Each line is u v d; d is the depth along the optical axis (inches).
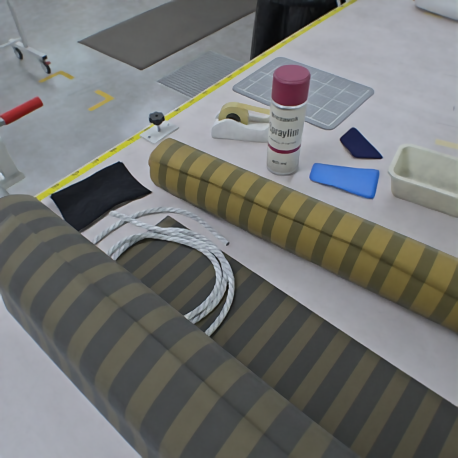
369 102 38.26
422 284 21.17
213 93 40.19
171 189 28.72
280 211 24.36
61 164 88.86
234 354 22.23
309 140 34.75
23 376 21.79
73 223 28.67
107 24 137.52
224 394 13.55
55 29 136.80
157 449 13.66
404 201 29.62
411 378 21.12
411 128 35.41
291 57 44.53
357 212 29.04
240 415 12.93
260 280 25.37
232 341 22.74
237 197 25.75
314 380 21.21
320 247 23.55
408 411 20.03
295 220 23.92
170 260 26.62
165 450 13.29
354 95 38.92
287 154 30.24
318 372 21.48
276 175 31.94
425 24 49.64
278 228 24.67
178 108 38.57
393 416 19.90
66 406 20.71
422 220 28.36
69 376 18.84
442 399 20.33
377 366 21.61
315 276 25.52
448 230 27.70
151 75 113.46
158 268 26.22
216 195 26.46
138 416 13.88
